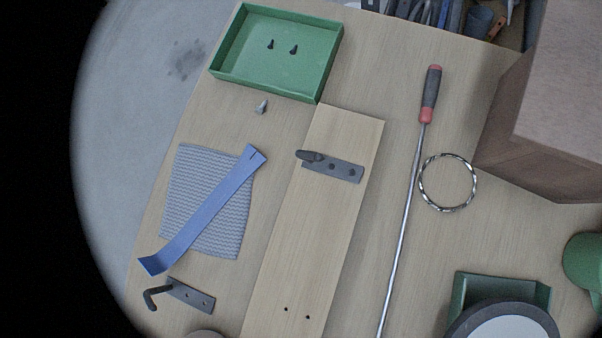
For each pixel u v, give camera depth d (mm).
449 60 365
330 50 342
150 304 233
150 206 319
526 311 243
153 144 1274
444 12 777
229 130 343
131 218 1184
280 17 376
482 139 325
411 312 291
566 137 151
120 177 1233
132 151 1266
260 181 327
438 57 366
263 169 331
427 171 329
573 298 289
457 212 317
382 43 372
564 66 165
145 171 1241
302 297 278
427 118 329
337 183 307
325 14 384
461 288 270
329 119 326
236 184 321
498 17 793
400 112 348
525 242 308
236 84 358
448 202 320
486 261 303
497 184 325
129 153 1263
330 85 357
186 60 1387
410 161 332
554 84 163
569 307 287
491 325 243
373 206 319
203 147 336
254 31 375
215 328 285
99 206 1194
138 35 1438
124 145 1274
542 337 238
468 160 332
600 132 146
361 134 321
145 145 1273
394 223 315
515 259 303
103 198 1205
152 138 1282
